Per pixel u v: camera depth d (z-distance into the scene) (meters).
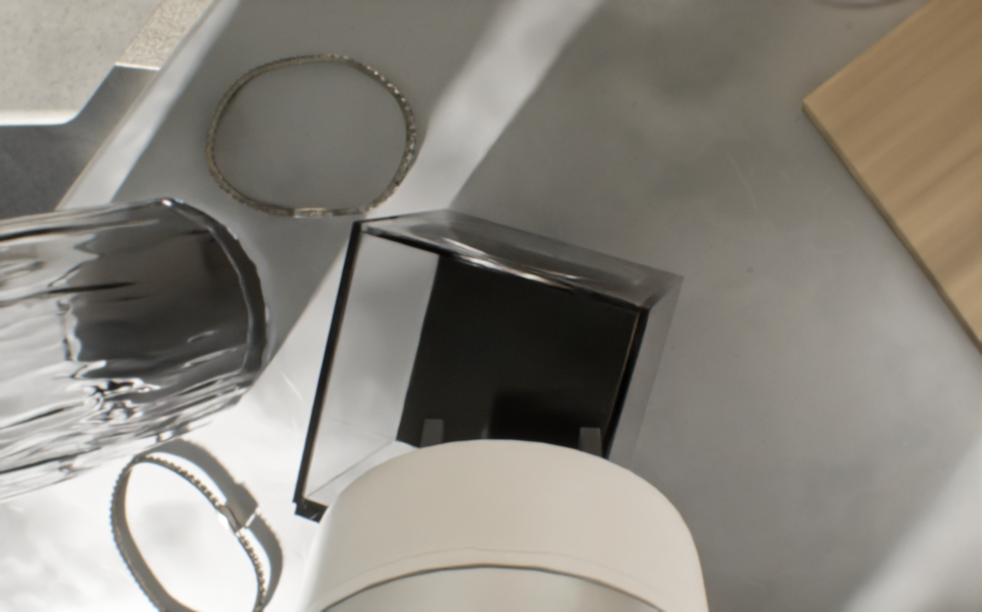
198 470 0.391
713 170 0.327
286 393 0.376
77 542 0.411
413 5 0.345
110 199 0.385
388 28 0.348
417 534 0.187
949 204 0.296
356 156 0.357
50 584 0.418
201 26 0.366
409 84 0.349
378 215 0.358
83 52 0.737
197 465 0.390
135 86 1.339
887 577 0.330
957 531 0.322
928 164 0.296
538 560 0.160
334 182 0.361
